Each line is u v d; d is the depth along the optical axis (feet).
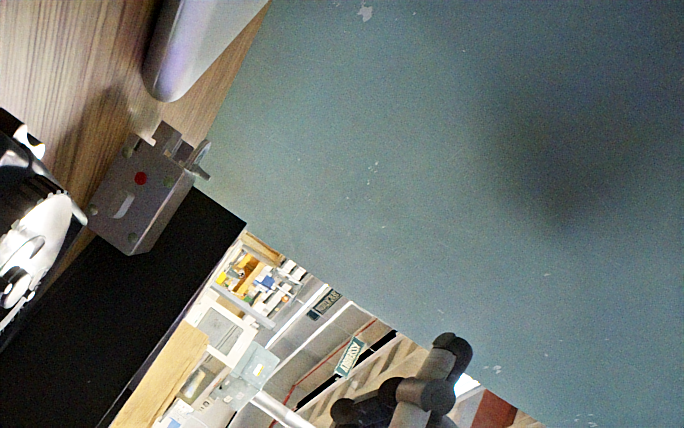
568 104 1.845
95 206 0.949
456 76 1.929
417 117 2.056
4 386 0.969
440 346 1.669
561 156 1.937
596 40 1.728
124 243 0.954
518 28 1.786
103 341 1.041
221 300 20.687
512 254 2.204
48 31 0.530
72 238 0.782
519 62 1.834
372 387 29.868
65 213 0.586
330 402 38.367
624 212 1.960
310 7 2.003
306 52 2.095
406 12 1.886
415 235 2.329
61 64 0.587
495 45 1.834
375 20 1.937
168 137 0.907
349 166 2.277
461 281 2.364
